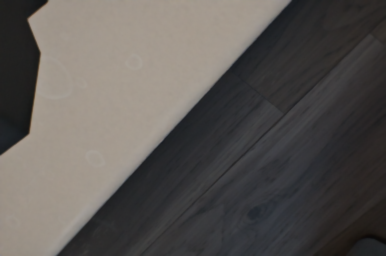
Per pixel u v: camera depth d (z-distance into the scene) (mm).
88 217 404
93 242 1756
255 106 1477
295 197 1546
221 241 1650
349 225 1540
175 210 1647
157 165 1606
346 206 1521
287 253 1615
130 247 1731
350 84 1401
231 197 1590
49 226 411
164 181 1620
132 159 376
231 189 1581
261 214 1588
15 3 62
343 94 1414
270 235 1606
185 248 1687
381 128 1423
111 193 393
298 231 1581
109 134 372
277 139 1496
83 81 363
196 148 1559
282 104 1459
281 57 1415
